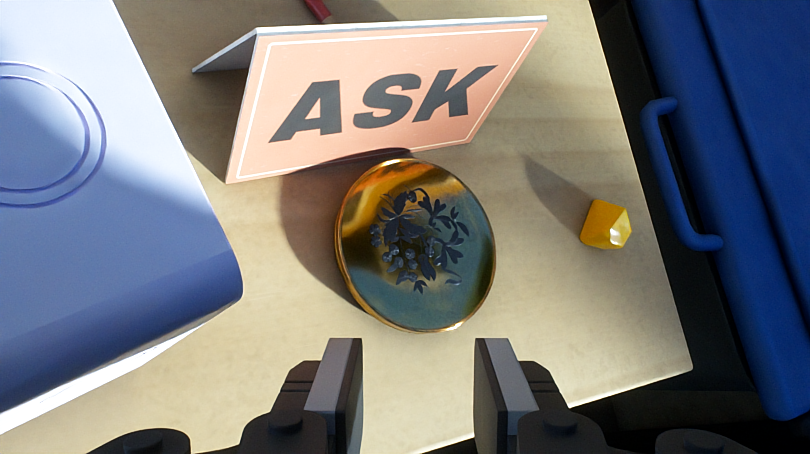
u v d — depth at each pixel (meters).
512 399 0.106
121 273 0.106
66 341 0.100
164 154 0.115
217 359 0.250
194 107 0.273
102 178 0.109
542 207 0.350
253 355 0.257
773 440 0.719
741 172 0.535
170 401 0.239
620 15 0.591
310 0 0.308
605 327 0.349
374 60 0.245
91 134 0.110
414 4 0.345
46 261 0.101
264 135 0.254
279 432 0.092
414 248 0.289
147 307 0.107
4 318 0.096
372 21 0.329
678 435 0.092
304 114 0.254
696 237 0.498
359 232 0.280
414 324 0.282
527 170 0.352
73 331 0.101
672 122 0.539
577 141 0.377
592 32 0.409
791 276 0.525
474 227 0.309
